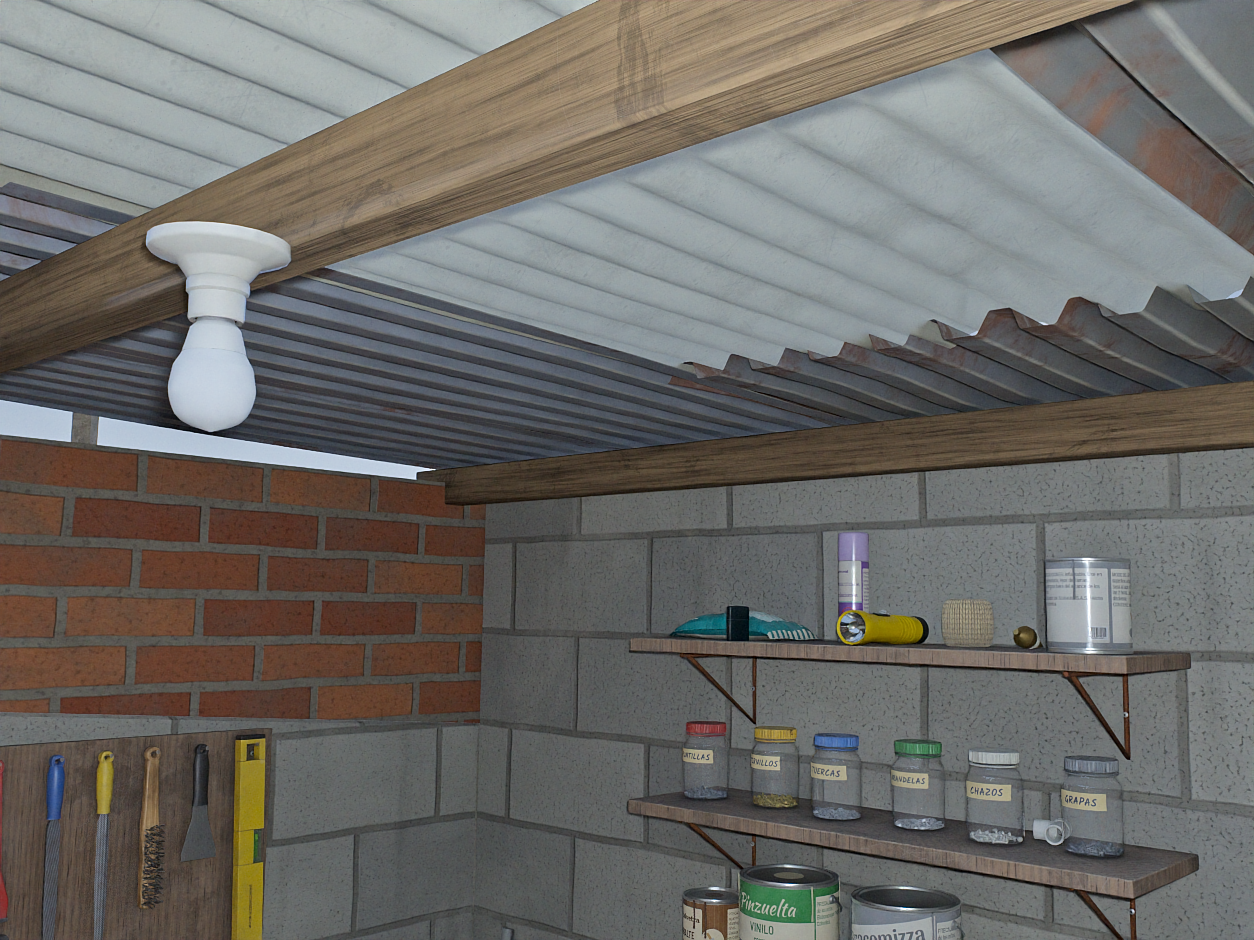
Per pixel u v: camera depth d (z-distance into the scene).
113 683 2.101
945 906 1.740
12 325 1.245
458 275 1.327
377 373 1.778
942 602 1.935
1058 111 0.861
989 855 1.605
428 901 2.545
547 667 2.541
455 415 2.116
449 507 2.671
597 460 2.345
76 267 1.143
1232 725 1.626
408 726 2.538
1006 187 1.021
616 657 2.409
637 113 0.641
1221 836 1.622
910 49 0.556
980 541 1.901
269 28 0.798
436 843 2.570
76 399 2.126
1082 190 1.037
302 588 2.387
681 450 2.198
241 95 0.889
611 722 2.401
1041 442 1.727
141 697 2.135
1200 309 1.336
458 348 1.623
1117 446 1.652
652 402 1.925
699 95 0.613
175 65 0.848
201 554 2.236
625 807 2.354
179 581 2.202
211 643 2.239
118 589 2.119
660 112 0.632
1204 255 1.204
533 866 2.512
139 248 1.051
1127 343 1.480
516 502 2.658
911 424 1.876
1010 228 1.121
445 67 0.832
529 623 2.592
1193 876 1.641
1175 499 1.705
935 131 0.896
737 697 2.195
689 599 2.294
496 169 0.721
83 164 1.035
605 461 2.329
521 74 0.711
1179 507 1.700
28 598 2.007
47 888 1.942
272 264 0.880
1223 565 1.653
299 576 2.384
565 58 0.685
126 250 1.069
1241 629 1.630
